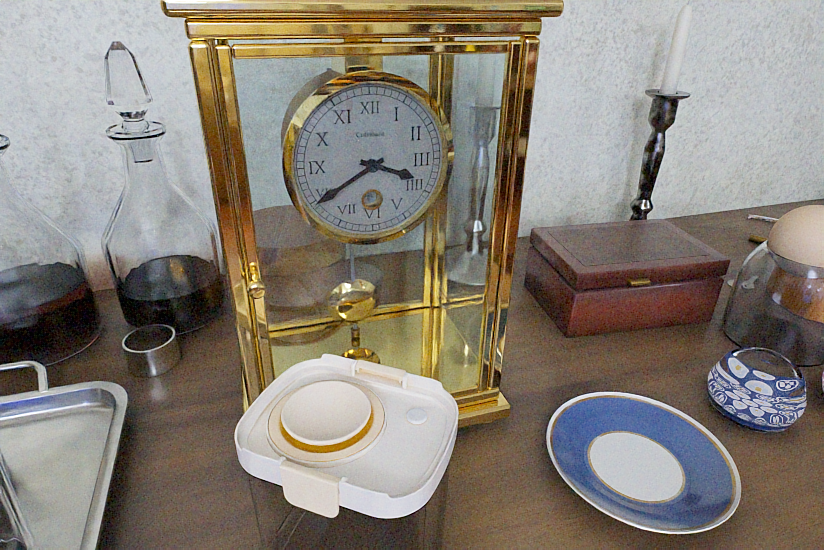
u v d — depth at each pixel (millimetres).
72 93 537
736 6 724
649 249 559
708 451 394
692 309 561
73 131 553
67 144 556
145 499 367
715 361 514
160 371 484
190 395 462
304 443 285
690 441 405
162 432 423
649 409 433
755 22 745
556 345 534
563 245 565
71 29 514
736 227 810
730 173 858
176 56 550
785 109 833
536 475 390
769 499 374
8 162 547
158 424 431
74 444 405
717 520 339
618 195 809
